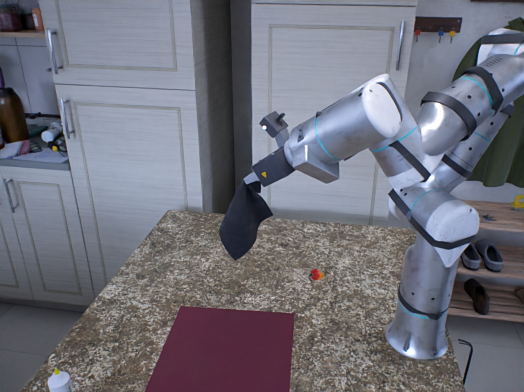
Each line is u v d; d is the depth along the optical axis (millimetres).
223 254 1594
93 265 2217
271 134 908
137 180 1976
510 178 2273
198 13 1726
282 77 1786
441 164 1055
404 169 861
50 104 2544
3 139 2286
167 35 1694
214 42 1956
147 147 1902
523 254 2356
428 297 1089
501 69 898
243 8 2167
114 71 1786
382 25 1650
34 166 2020
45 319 2414
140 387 1063
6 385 2015
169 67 1743
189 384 1070
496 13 2006
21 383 2026
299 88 1793
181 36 1687
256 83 1813
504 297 2452
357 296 1386
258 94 1830
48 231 2174
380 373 1110
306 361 1143
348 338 1220
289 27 1702
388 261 1565
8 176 2077
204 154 1942
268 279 1461
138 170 1955
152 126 1858
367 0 1624
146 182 1973
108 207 2060
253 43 1750
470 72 919
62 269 2260
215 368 1116
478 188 2350
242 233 1055
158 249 1620
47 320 2407
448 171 1051
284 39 1725
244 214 1043
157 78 1769
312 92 1792
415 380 1092
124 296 1373
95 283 2264
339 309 1329
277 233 1734
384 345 1197
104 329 1241
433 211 1009
